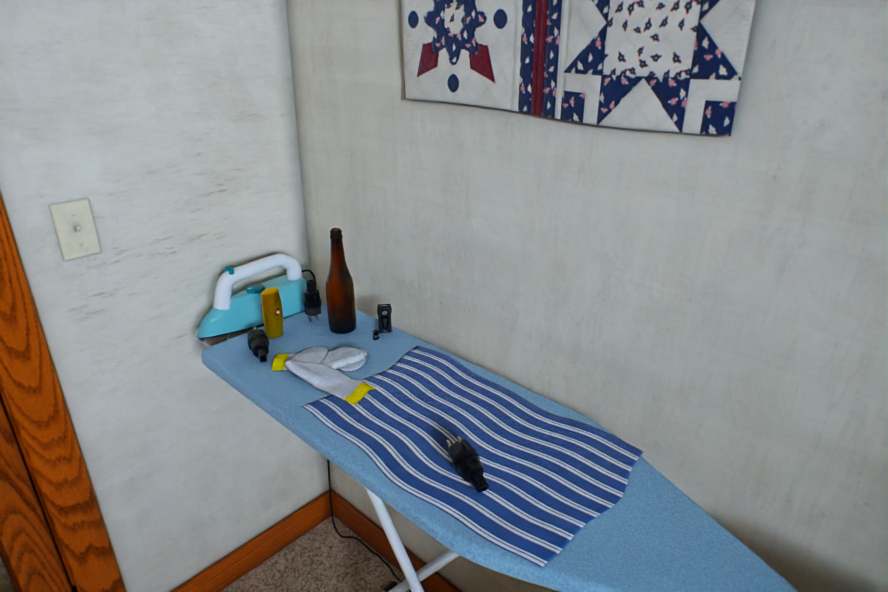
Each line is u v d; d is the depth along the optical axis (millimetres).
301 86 1376
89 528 1308
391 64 1157
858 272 722
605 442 934
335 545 1823
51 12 1007
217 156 1308
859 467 789
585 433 955
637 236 911
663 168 850
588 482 850
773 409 846
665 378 952
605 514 794
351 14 1191
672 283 894
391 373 1116
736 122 765
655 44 788
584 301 1015
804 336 787
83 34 1051
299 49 1340
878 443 764
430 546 1602
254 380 1089
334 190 1409
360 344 1220
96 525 1318
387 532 1157
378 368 1134
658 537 758
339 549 1809
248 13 1266
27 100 1017
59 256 1125
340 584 1693
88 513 1296
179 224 1287
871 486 786
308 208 1509
